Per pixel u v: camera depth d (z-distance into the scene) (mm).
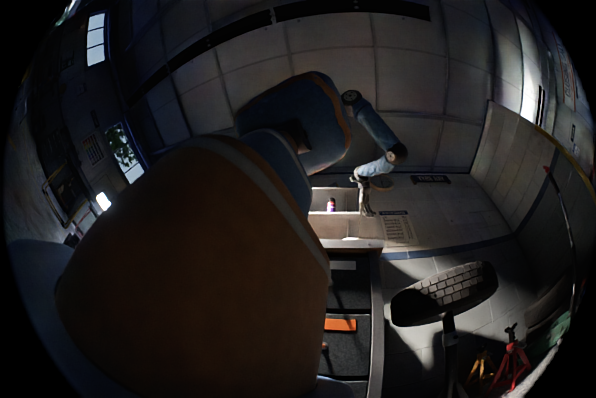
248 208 93
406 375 410
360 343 323
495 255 706
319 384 95
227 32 1714
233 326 56
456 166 2837
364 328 357
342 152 495
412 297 444
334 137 462
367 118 609
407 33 1587
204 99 2960
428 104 2275
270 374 57
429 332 567
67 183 1145
